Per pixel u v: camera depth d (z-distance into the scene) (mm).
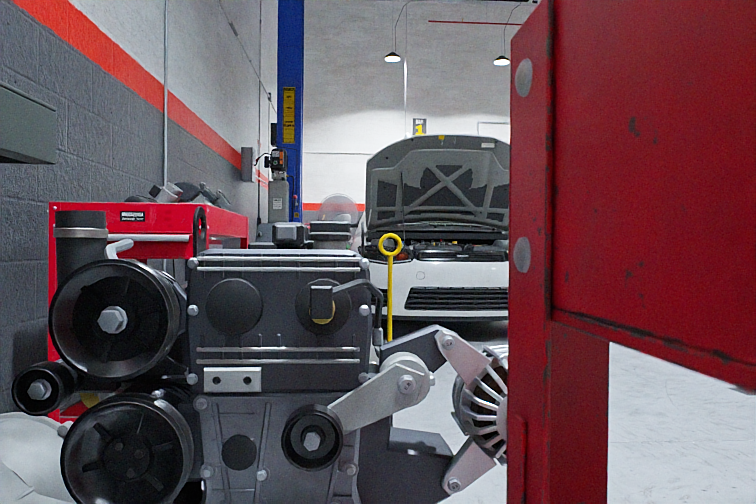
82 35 2215
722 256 80
